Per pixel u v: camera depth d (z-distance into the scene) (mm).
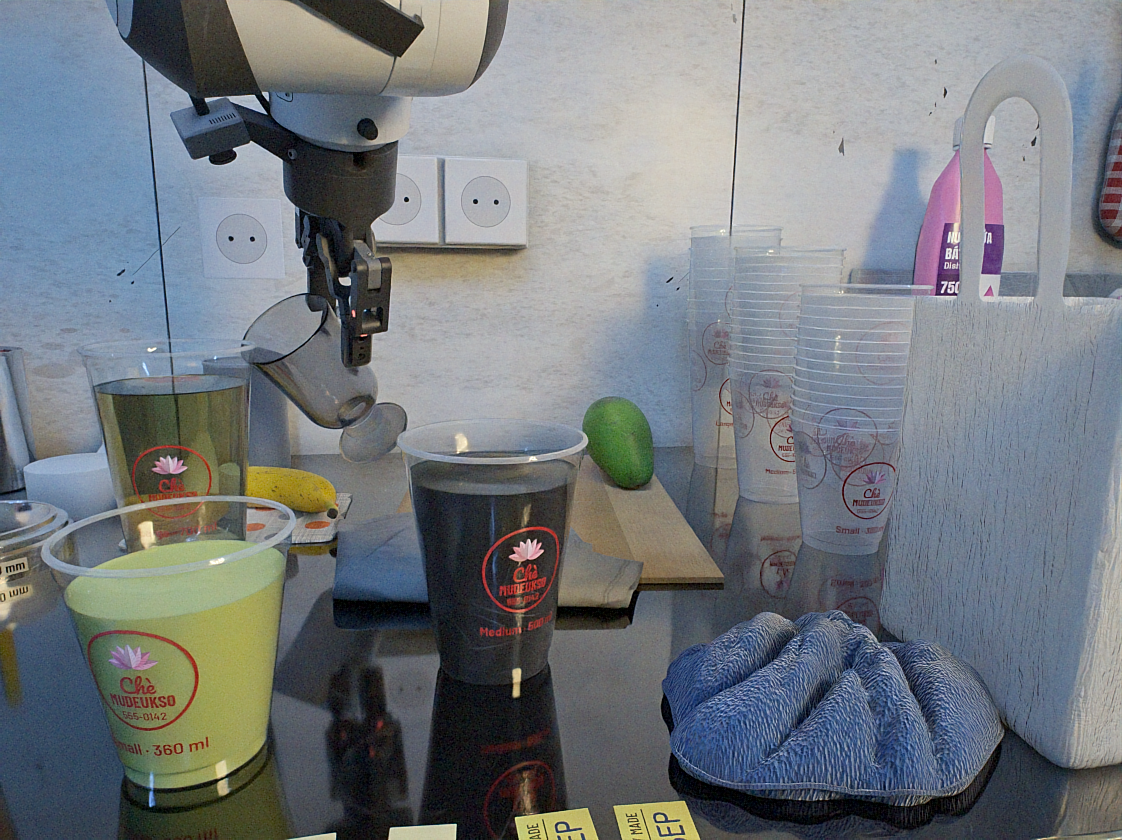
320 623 426
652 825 272
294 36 319
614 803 284
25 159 720
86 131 723
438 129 770
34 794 284
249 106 740
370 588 444
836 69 819
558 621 432
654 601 461
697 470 773
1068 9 845
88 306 755
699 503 661
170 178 742
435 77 367
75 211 735
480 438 844
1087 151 884
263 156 751
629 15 776
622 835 267
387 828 269
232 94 342
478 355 824
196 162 743
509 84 772
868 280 856
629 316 841
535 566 348
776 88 814
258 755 309
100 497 601
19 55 702
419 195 741
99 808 277
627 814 277
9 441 660
